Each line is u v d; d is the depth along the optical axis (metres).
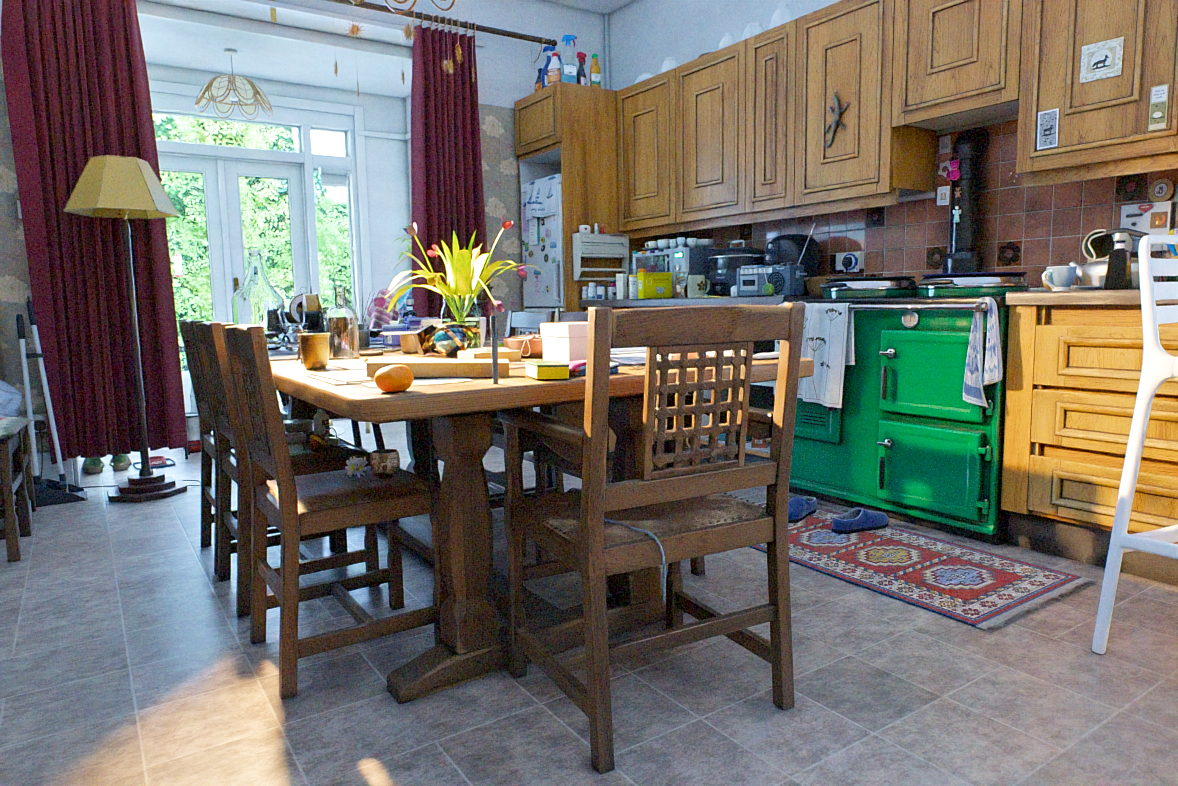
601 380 1.390
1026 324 2.611
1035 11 2.780
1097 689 1.753
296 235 5.797
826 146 3.569
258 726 1.661
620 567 1.489
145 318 3.936
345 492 1.885
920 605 2.230
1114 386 2.403
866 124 3.398
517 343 2.149
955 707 1.687
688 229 4.500
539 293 5.063
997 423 2.694
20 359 3.758
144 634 2.139
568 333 1.911
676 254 4.429
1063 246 3.078
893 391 2.998
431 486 1.962
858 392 3.171
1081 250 3.024
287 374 1.814
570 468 2.388
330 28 4.618
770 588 1.694
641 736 1.597
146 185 3.523
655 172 4.621
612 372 1.672
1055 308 2.569
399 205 6.157
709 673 1.859
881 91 3.323
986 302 2.647
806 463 3.430
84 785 1.466
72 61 3.652
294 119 5.661
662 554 1.513
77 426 3.892
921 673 1.841
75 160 3.733
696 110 4.292
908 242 3.645
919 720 1.638
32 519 3.335
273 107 5.574
